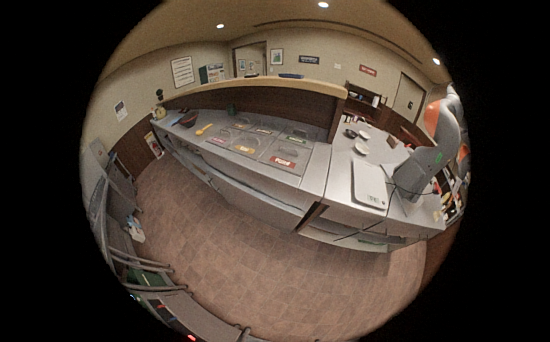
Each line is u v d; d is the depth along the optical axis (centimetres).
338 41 119.2
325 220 66.4
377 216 25.6
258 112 76.0
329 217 40.7
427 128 14.1
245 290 52.2
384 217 24.2
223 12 48.4
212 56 194.2
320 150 47.8
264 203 54.1
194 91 65.5
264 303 43.1
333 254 75.0
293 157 44.0
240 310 34.0
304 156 44.4
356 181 33.4
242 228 97.1
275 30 147.5
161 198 106.8
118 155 68.7
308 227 86.9
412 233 19.8
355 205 28.9
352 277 51.8
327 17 62.0
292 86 40.8
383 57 86.3
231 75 286.9
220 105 86.3
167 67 108.3
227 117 74.5
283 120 68.3
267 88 60.7
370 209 27.0
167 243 67.2
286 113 67.6
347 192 32.6
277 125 62.6
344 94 33.3
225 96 77.4
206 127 61.8
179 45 93.9
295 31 137.4
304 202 42.7
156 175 135.4
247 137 53.9
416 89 101.7
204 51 163.3
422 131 101.8
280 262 74.4
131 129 91.6
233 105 70.7
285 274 65.8
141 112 103.4
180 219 93.2
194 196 117.7
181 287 31.5
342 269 61.5
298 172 38.7
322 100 52.1
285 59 203.1
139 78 59.9
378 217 25.7
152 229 71.0
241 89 67.9
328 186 34.7
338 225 62.7
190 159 93.8
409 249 40.7
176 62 119.6
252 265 71.5
